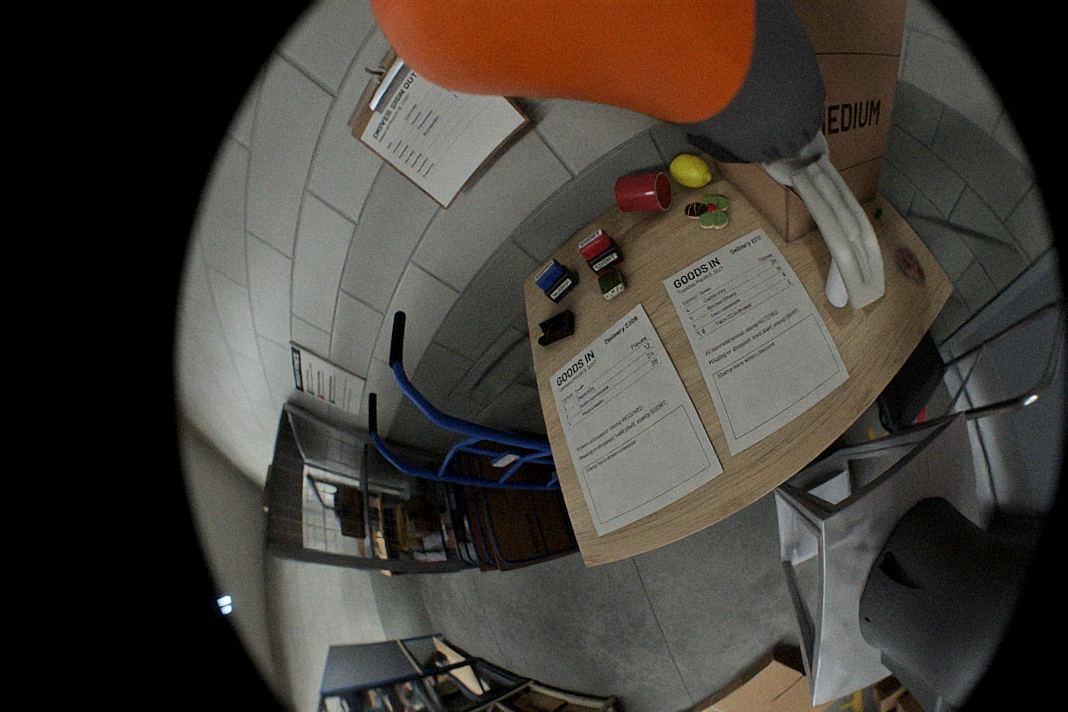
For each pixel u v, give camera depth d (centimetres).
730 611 85.2
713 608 90.0
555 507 136.7
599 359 46.4
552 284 52.0
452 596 179.7
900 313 21.0
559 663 109.5
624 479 38.6
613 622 108.9
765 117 5.9
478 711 51.7
